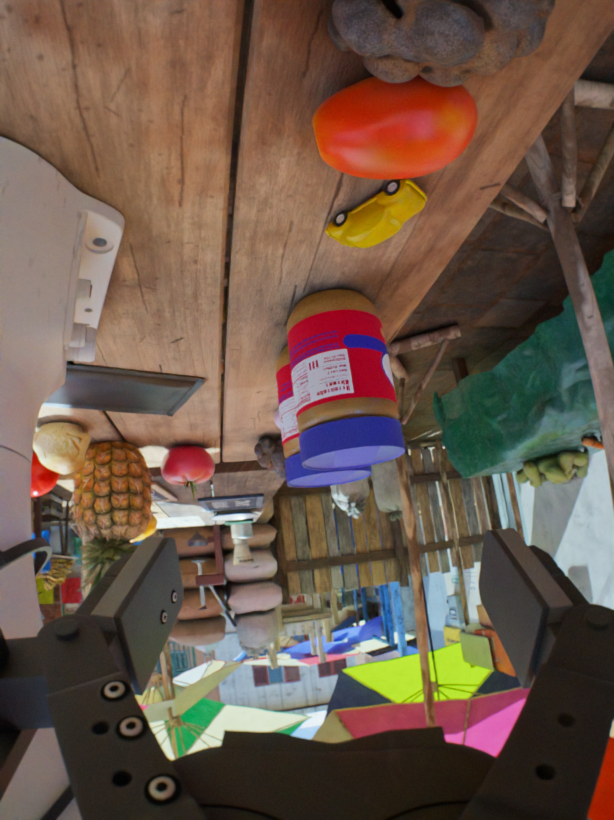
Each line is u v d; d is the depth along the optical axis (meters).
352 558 3.967
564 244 0.786
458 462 2.391
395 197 0.248
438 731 0.056
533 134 0.219
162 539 0.114
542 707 0.050
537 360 1.690
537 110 0.203
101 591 0.097
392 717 2.559
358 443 0.307
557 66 0.177
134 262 0.292
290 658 7.877
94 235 0.246
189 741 3.753
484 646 3.330
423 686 1.796
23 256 0.190
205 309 0.361
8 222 0.183
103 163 0.210
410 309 0.401
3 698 0.067
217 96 0.185
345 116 0.170
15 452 0.183
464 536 4.238
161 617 0.103
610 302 1.288
